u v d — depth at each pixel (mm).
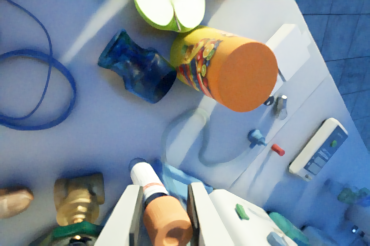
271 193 521
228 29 293
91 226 214
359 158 635
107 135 288
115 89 267
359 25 1626
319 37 1515
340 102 473
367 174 713
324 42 1555
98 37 236
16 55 206
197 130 346
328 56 1635
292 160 495
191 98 316
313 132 481
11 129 240
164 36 263
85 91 254
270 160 461
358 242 1291
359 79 1924
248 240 311
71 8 215
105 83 259
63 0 210
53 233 198
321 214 702
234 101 197
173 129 327
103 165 305
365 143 2520
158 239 79
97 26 231
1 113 230
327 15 1458
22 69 221
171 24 224
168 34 264
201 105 329
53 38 220
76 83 246
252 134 390
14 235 297
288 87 388
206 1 265
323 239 630
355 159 627
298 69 378
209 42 206
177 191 311
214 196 386
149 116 301
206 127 351
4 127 236
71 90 241
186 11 224
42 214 300
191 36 241
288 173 513
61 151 273
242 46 176
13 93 226
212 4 270
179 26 221
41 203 292
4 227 286
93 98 261
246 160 429
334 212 740
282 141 449
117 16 234
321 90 429
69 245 211
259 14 302
